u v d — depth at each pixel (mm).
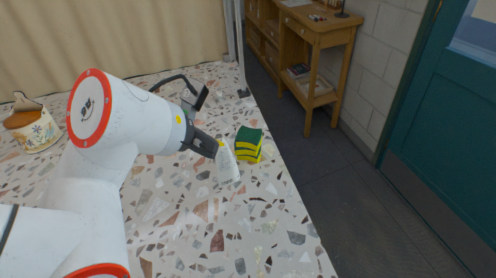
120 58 1152
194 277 499
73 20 1010
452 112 1201
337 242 1428
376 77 1645
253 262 517
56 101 1063
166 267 517
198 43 1252
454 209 1279
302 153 1997
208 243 552
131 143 275
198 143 390
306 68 2360
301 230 566
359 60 1778
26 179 724
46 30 993
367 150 1892
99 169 263
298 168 1875
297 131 2212
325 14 1747
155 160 761
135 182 697
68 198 236
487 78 1020
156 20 1120
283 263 513
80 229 210
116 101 243
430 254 1355
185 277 500
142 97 284
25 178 727
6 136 887
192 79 404
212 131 859
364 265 1326
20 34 968
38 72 1060
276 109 2492
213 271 507
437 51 1204
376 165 1822
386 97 1592
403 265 1318
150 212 620
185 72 1227
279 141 2120
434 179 1374
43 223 191
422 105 1357
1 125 942
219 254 533
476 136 1115
